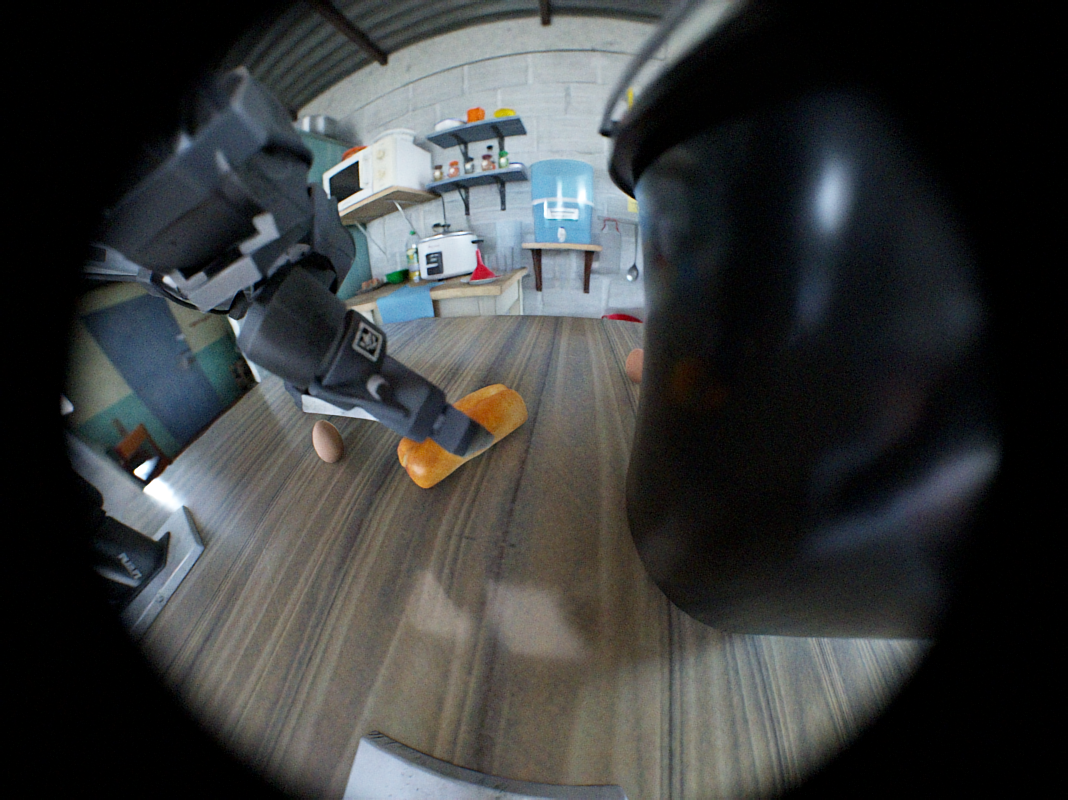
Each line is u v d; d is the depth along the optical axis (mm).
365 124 495
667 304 82
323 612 89
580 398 334
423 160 645
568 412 311
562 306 1164
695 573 81
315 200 64
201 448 183
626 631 106
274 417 295
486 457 253
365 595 116
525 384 363
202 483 127
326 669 52
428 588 135
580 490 218
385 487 213
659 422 109
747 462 51
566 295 1127
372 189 551
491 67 364
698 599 81
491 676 81
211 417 1308
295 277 65
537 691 72
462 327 576
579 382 366
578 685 75
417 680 69
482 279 670
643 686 66
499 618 121
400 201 712
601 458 249
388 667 71
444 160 717
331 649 66
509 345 476
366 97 376
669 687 60
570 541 176
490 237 982
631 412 307
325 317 85
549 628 115
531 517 197
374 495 203
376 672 65
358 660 68
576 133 603
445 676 76
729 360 53
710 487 69
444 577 146
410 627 104
